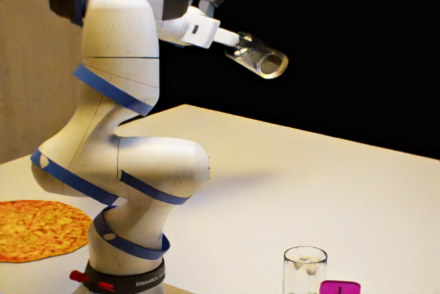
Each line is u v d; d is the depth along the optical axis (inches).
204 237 79.09
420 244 78.10
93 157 57.62
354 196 87.24
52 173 57.85
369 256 76.04
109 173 57.73
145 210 58.92
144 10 57.09
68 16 59.79
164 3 59.73
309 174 92.16
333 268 74.10
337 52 106.76
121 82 56.79
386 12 101.36
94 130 57.29
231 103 118.38
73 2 58.43
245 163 94.77
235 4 112.10
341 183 90.10
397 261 75.26
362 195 87.46
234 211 83.99
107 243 60.23
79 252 76.40
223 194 87.50
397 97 104.68
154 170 57.69
